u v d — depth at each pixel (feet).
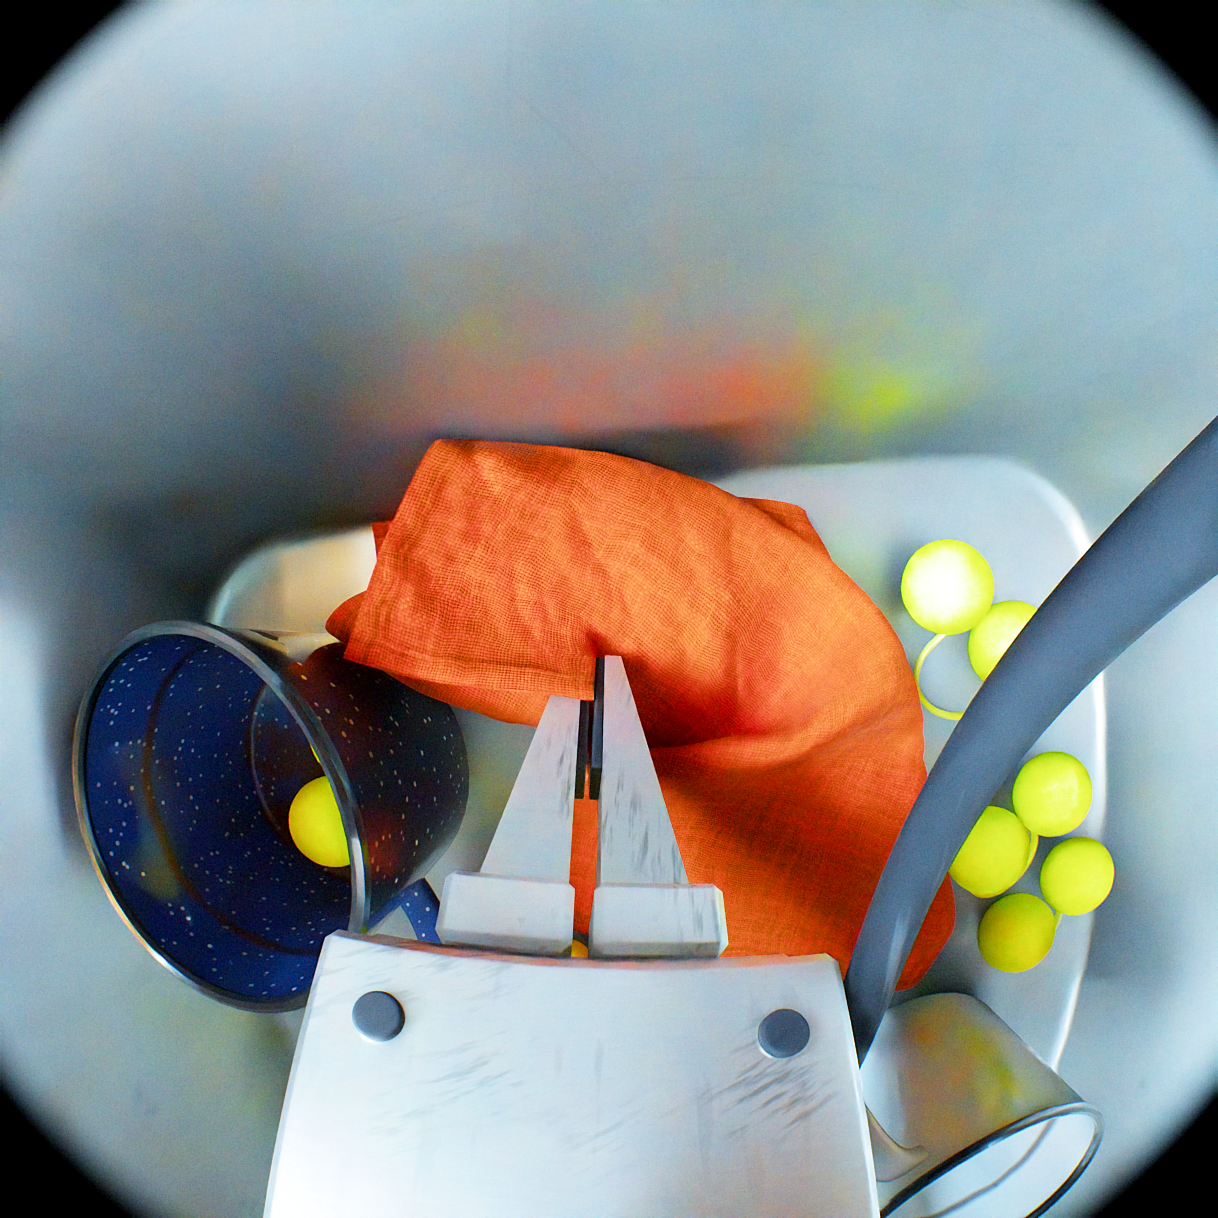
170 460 0.342
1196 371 0.275
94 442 0.281
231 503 0.452
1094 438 0.433
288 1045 0.527
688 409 0.412
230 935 0.369
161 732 0.411
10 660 0.303
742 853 0.526
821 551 0.515
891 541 0.549
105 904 0.350
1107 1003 0.422
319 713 0.318
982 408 0.423
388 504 0.536
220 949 0.346
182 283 0.183
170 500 0.408
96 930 0.327
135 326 0.196
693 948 0.232
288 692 0.300
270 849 0.515
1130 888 0.436
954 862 0.471
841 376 0.369
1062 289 0.239
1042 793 0.452
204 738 0.477
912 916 0.167
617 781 0.321
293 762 0.555
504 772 0.553
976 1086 0.329
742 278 0.257
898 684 0.439
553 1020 0.168
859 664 0.444
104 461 0.310
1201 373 0.273
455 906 0.237
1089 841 0.459
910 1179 0.270
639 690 0.447
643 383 0.365
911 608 0.497
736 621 0.461
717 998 0.178
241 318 0.222
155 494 0.388
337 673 0.382
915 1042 0.430
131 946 0.362
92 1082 0.236
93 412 0.248
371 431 0.377
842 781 0.502
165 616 0.504
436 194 0.179
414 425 0.381
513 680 0.383
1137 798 0.448
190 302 0.197
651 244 0.228
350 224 0.184
